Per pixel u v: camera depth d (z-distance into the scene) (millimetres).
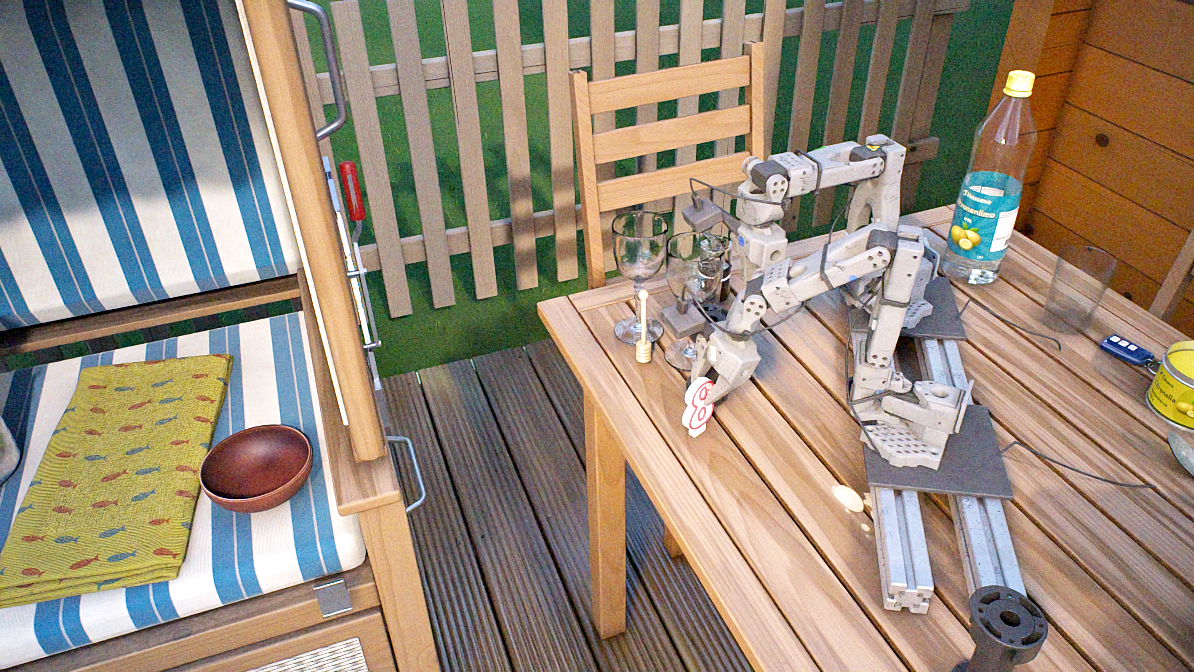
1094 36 2418
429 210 2344
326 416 1279
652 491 998
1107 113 2432
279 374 1550
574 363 1190
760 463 1026
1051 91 2521
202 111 1492
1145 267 2426
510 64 2202
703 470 1019
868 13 2506
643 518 1923
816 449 1045
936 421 937
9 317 1556
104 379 1516
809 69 2518
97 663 1165
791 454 1037
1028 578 886
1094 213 2546
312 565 1235
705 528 948
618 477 1440
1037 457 1034
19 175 1444
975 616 713
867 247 875
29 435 1434
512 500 1976
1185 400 1039
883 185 1046
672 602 1744
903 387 954
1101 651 817
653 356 1196
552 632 1695
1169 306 1612
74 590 1166
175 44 1427
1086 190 2555
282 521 1271
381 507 1173
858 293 1138
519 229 2473
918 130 2848
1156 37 2248
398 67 2109
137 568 1183
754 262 1033
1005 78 2568
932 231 1465
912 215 1500
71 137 1443
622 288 1335
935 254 1151
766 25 2393
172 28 1414
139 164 1499
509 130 2299
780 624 848
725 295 1294
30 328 1639
